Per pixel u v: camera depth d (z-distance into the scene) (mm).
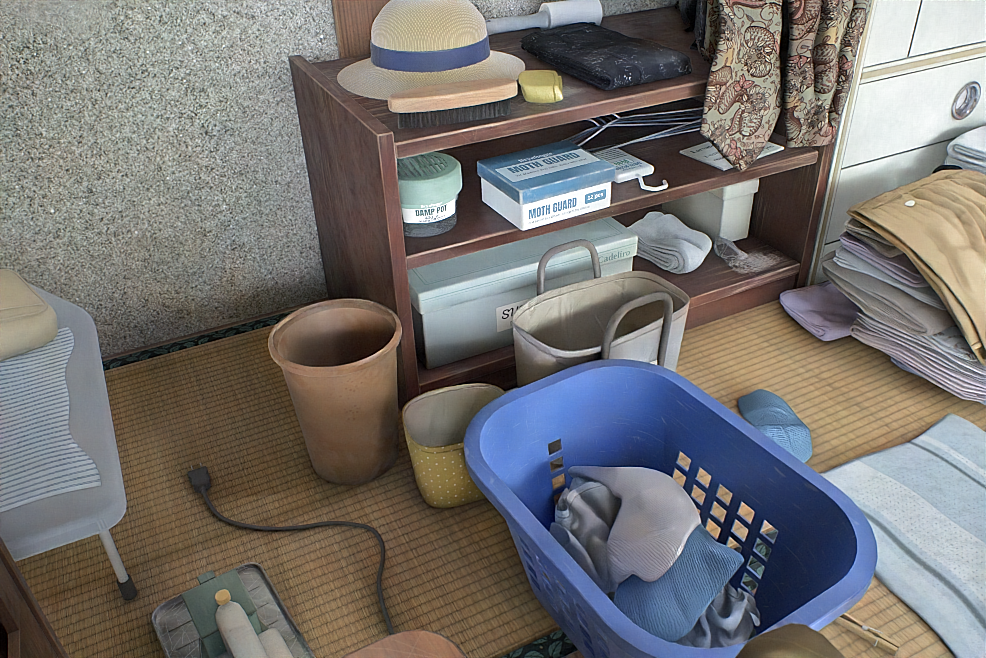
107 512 847
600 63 1187
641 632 703
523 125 1094
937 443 1188
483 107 1077
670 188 1283
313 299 1585
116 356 1449
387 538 1077
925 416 1247
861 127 1412
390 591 1006
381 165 1027
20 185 1256
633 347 1094
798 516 865
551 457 1030
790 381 1329
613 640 713
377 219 1107
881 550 1028
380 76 1212
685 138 1459
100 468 897
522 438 996
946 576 993
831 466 1163
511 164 1215
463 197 1279
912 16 1338
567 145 1273
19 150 1232
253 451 1228
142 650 947
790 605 876
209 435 1262
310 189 1445
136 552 1071
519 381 1162
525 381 1141
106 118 1264
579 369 1021
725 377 1344
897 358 1316
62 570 1049
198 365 1419
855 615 957
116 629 972
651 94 1165
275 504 1135
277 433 1261
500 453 969
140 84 1263
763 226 1566
